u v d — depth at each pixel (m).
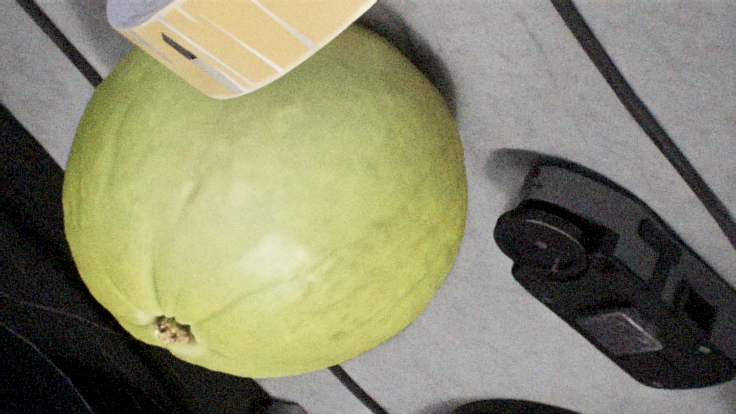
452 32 0.425
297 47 0.232
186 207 0.389
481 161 0.468
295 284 0.394
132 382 0.595
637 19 0.394
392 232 0.398
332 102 0.393
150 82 0.400
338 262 0.394
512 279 0.514
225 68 0.243
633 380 0.538
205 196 0.388
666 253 0.452
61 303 0.566
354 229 0.393
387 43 0.421
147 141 0.393
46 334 0.561
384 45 0.417
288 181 0.386
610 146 0.439
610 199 0.447
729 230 0.443
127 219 0.395
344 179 0.390
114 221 0.397
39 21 0.488
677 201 0.448
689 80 0.405
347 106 0.394
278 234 0.388
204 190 0.388
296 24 0.229
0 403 0.074
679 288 0.454
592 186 0.447
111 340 0.586
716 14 0.382
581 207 0.443
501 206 0.483
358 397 0.619
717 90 0.404
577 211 0.442
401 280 0.407
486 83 0.437
